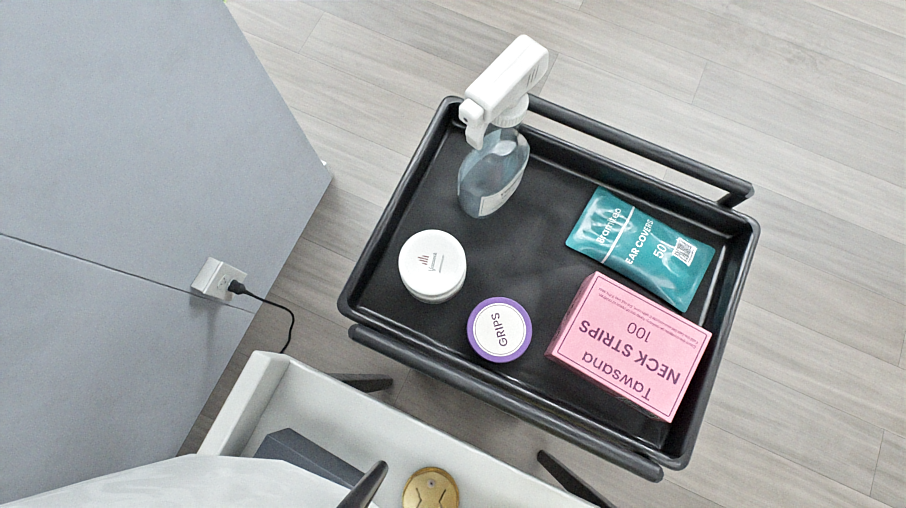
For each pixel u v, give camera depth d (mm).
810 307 1338
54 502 215
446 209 549
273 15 1566
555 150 539
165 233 843
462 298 524
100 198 685
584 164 539
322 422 496
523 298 524
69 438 831
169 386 1062
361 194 1412
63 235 654
